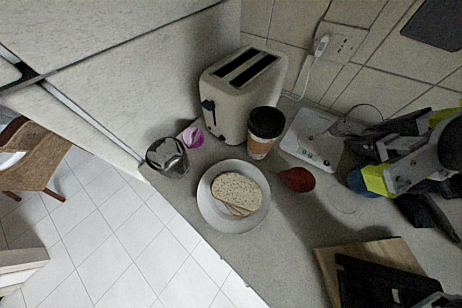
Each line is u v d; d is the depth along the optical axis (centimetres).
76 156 152.3
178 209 36.1
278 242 31.7
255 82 31.7
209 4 35.3
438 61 30.0
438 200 35.1
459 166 12.5
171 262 101.9
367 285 25.9
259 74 33.1
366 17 32.0
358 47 35.5
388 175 13.0
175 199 37.4
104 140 33.0
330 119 47.7
